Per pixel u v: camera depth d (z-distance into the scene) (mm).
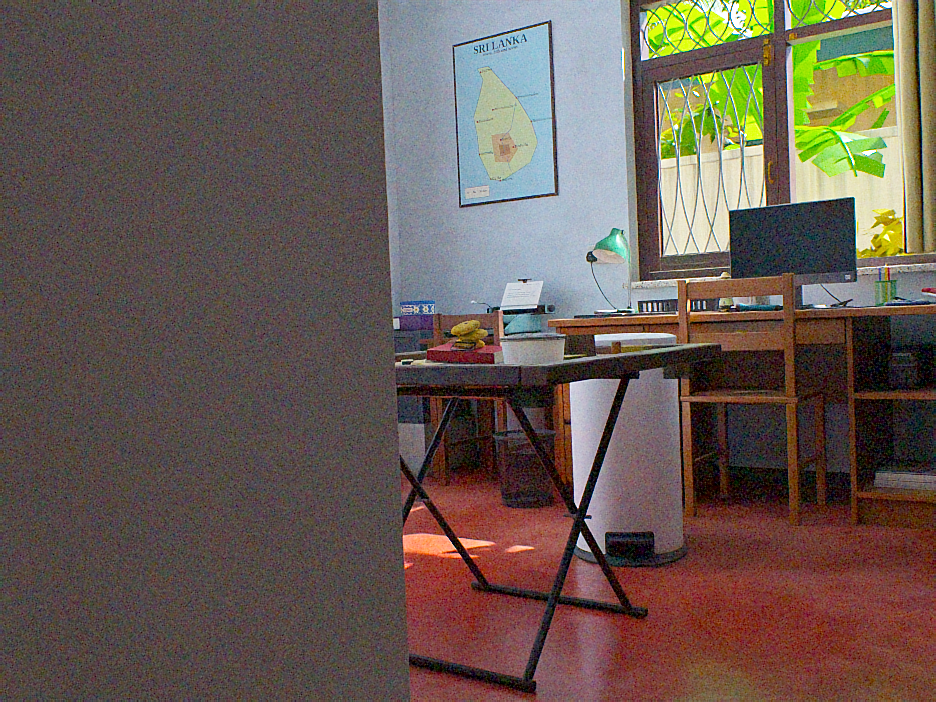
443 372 1813
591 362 1810
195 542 316
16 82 268
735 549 2974
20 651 266
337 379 373
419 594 2635
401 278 5200
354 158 383
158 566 304
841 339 3211
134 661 296
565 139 4551
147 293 302
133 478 297
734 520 3377
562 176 4572
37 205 272
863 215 5752
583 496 2152
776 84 4043
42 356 273
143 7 302
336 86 375
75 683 280
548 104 4581
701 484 4034
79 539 281
